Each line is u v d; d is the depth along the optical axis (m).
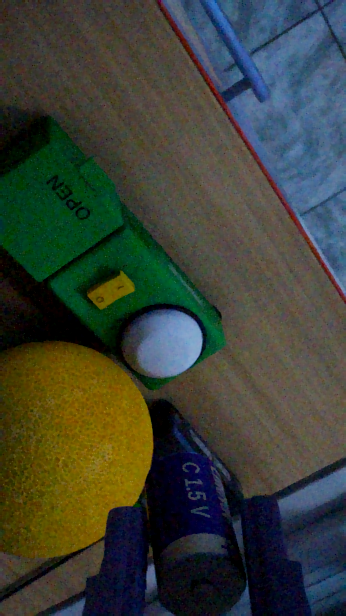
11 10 0.475
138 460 0.537
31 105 0.508
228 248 0.582
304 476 0.723
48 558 0.746
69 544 0.530
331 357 0.649
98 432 0.513
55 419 0.506
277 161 1.546
